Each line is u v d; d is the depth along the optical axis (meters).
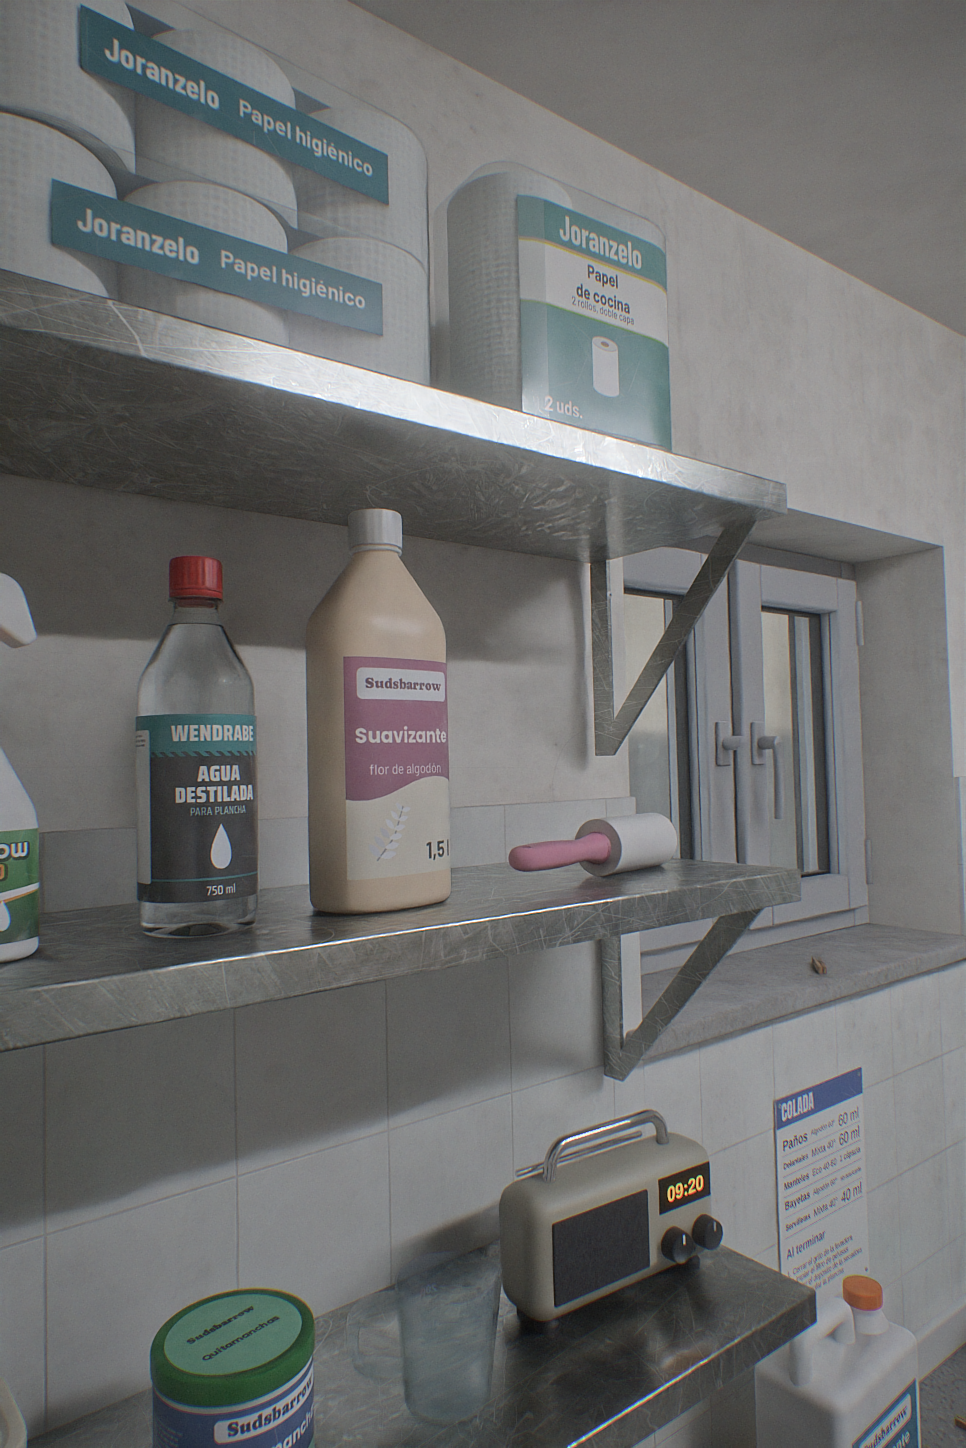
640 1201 0.838
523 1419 0.690
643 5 0.939
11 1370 0.681
